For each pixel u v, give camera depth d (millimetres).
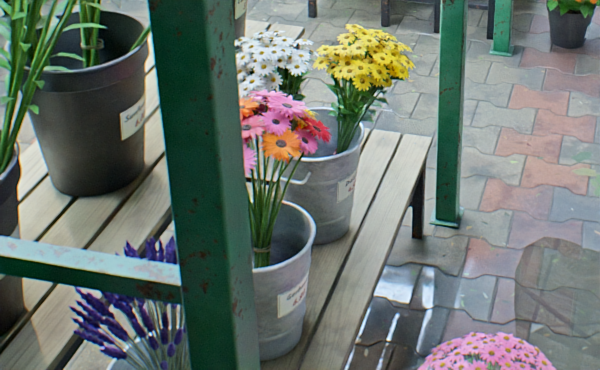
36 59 1406
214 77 904
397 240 2590
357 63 1933
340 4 3876
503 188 2816
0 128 1473
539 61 3512
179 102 918
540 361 1785
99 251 1658
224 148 948
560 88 3344
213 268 1003
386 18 3693
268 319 1749
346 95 2017
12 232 1432
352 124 2067
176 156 948
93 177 1765
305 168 1990
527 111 3202
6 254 1063
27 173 1848
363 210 2226
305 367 1801
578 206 2753
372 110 2044
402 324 2315
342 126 2069
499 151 2985
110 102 1704
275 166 1724
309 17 3756
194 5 868
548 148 3010
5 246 1074
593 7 3587
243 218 1023
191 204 971
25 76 1648
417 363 2208
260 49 1920
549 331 2312
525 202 2761
